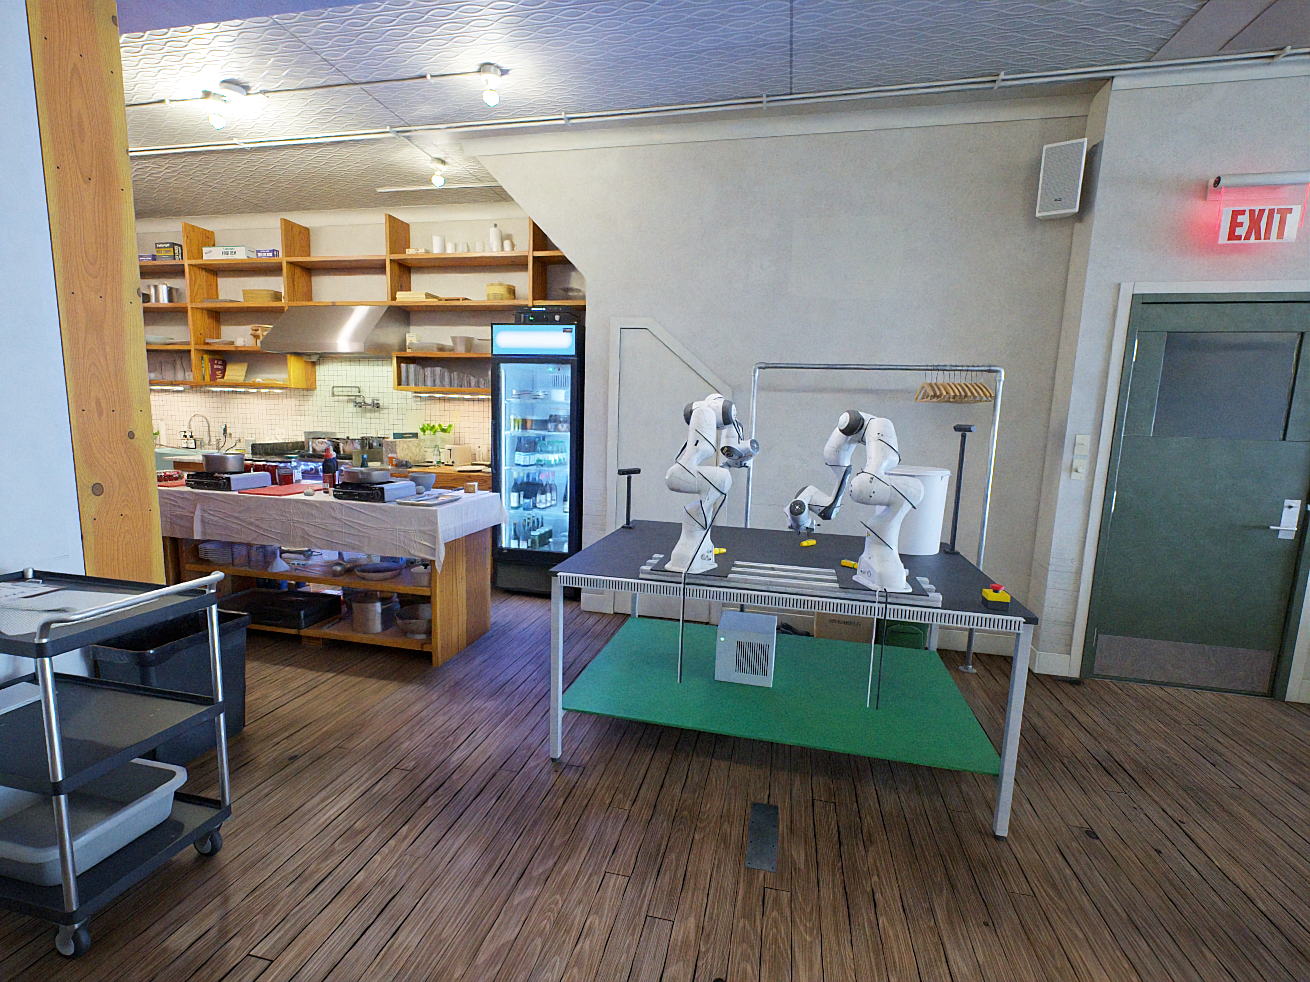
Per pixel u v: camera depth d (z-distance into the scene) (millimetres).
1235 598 3288
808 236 3743
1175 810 2300
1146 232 3159
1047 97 3309
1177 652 3383
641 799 2256
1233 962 1648
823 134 3652
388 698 2973
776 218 3771
